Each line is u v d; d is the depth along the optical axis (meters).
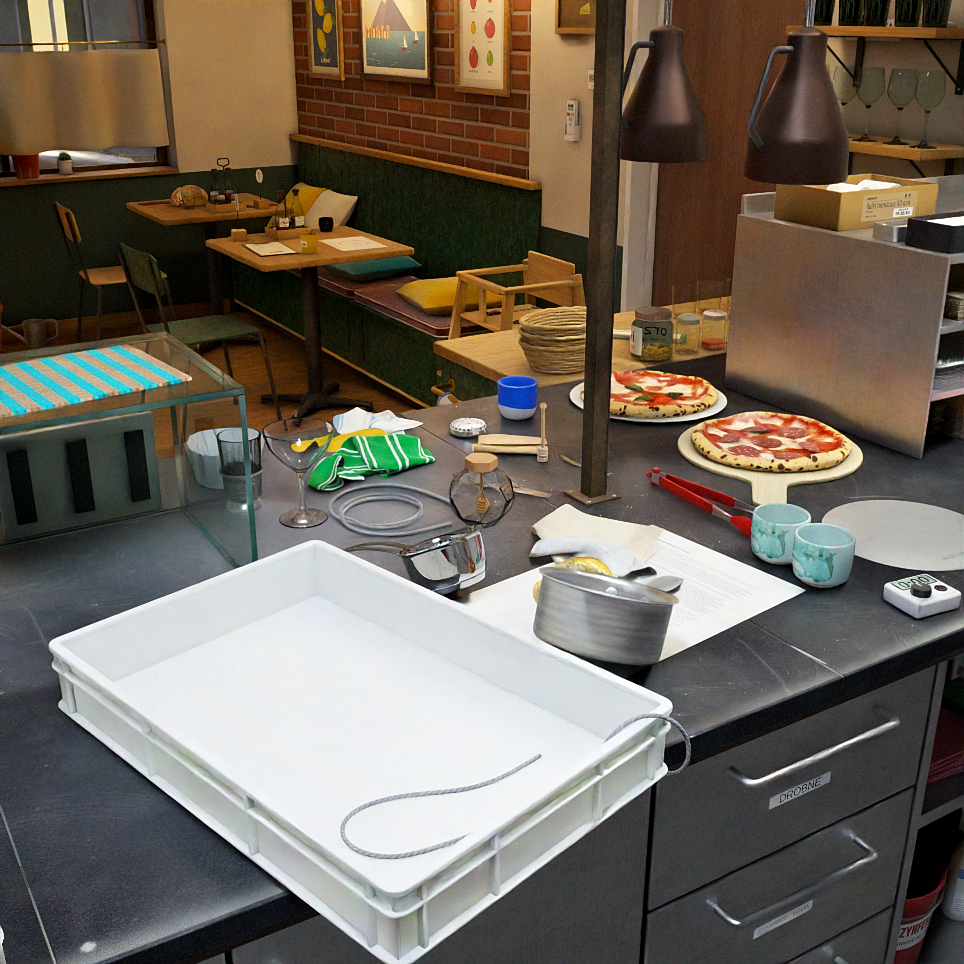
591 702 1.287
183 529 1.846
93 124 6.279
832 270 2.222
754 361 2.454
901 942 1.921
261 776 1.226
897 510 1.913
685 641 1.514
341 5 6.105
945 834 2.311
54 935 1.027
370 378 5.682
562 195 4.754
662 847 1.400
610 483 2.027
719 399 2.444
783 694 1.396
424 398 5.116
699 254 4.276
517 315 4.687
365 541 1.804
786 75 1.904
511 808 1.051
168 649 1.448
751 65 3.870
